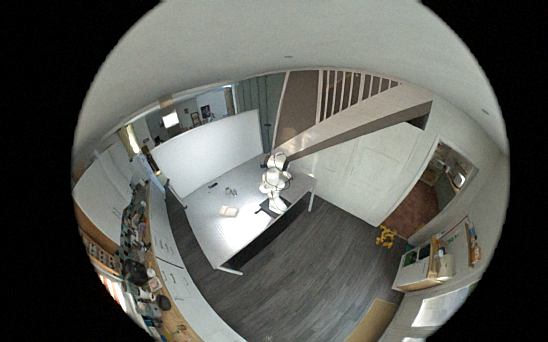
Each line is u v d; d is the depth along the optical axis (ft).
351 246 5.896
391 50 0.955
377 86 5.031
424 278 1.619
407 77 1.941
